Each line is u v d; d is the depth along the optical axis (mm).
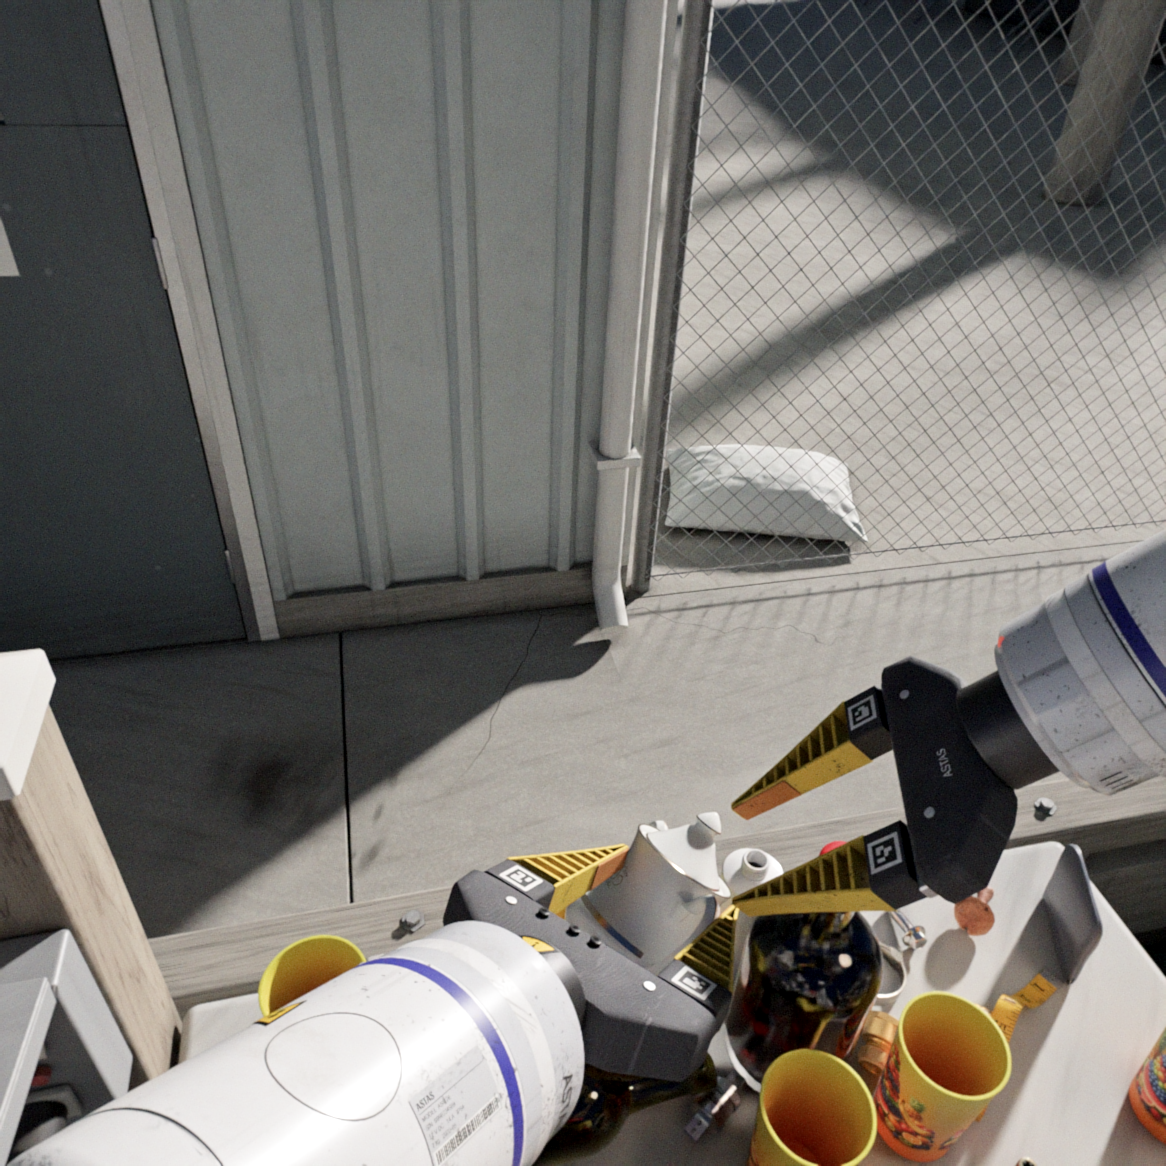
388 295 2039
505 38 1800
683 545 2927
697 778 2166
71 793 627
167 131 1733
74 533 2173
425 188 1927
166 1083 271
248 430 2121
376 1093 286
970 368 4136
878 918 924
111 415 2029
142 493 2153
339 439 2214
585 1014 415
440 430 2263
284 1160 254
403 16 1740
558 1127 368
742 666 2484
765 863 785
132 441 2075
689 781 2157
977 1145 761
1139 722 405
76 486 2106
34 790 566
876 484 3287
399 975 339
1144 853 2058
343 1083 283
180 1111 256
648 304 2161
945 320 4590
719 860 1807
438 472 2330
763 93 9344
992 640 2622
